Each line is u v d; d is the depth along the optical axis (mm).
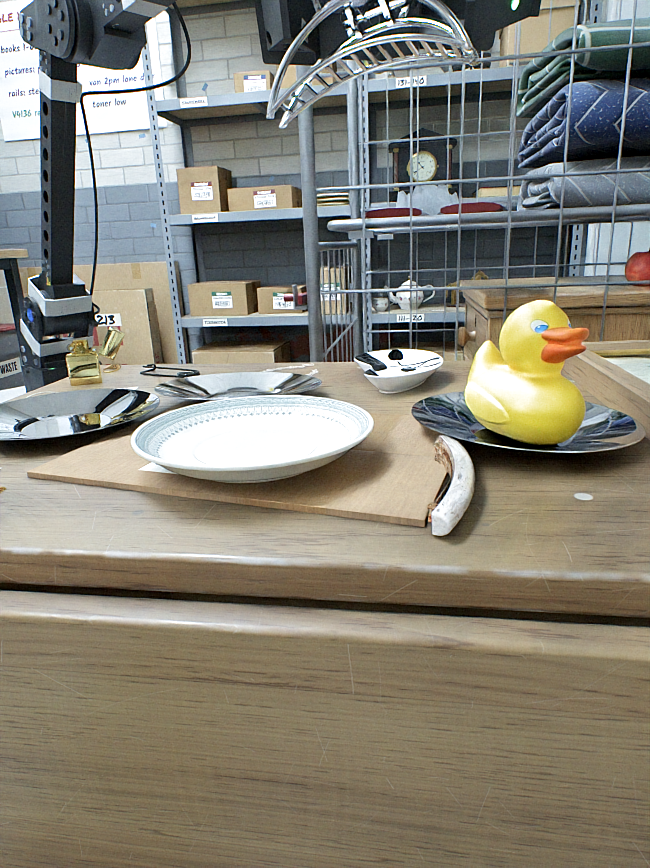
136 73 2843
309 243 960
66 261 848
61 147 755
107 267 3060
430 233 2845
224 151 2895
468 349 1366
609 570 240
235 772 272
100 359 2971
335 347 3099
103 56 633
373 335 3041
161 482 343
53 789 295
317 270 975
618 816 245
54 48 632
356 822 270
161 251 3105
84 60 636
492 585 246
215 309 2832
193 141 2906
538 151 1126
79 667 267
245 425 416
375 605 275
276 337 3139
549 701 233
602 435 384
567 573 240
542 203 1127
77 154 3025
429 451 374
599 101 935
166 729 271
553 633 235
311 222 950
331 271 2648
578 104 943
